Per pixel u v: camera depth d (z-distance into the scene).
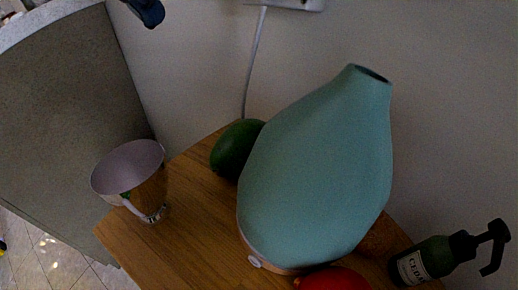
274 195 0.102
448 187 0.092
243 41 0.121
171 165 0.240
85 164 0.404
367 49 0.058
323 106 0.055
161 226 0.219
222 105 0.258
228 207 0.216
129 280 0.889
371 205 0.075
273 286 0.192
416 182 0.126
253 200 0.122
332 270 0.133
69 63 0.164
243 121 0.164
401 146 0.112
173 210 0.222
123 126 0.393
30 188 0.322
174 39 0.154
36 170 0.304
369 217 0.083
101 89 0.262
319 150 0.068
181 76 0.234
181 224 0.217
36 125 0.224
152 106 0.371
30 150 0.255
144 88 0.315
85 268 0.932
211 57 0.168
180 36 0.145
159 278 0.205
